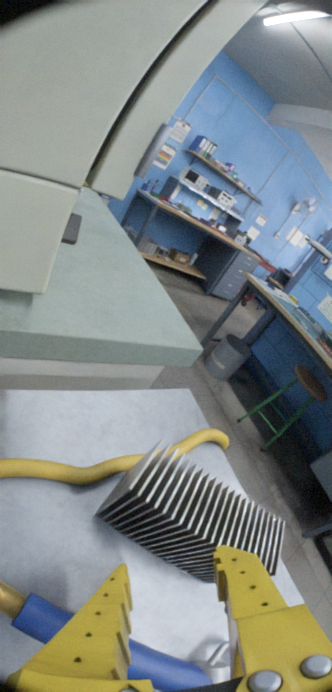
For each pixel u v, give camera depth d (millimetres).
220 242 3155
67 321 189
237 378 2113
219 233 2578
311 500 1430
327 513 1397
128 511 102
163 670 51
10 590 60
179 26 57
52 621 56
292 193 3184
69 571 91
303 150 2586
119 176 129
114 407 192
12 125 77
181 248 3319
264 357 2243
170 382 1614
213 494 114
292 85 1387
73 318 195
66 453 143
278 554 95
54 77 65
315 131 1728
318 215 3731
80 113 88
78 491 129
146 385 282
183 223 3018
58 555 95
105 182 128
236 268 3092
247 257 3014
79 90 77
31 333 161
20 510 102
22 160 95
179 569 118
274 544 99
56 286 214
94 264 286
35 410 152
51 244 144
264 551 96
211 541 88
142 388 284
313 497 1463
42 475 118
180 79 88
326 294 1780
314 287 1866
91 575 95
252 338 2281
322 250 1339
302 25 510
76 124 93
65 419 160
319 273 1827
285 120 1896
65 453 143
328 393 1732
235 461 1383
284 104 1842
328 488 1063
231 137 2241
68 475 125
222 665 61
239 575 61
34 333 163
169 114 106
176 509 94
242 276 3252
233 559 73
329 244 1738
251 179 2802
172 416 218
